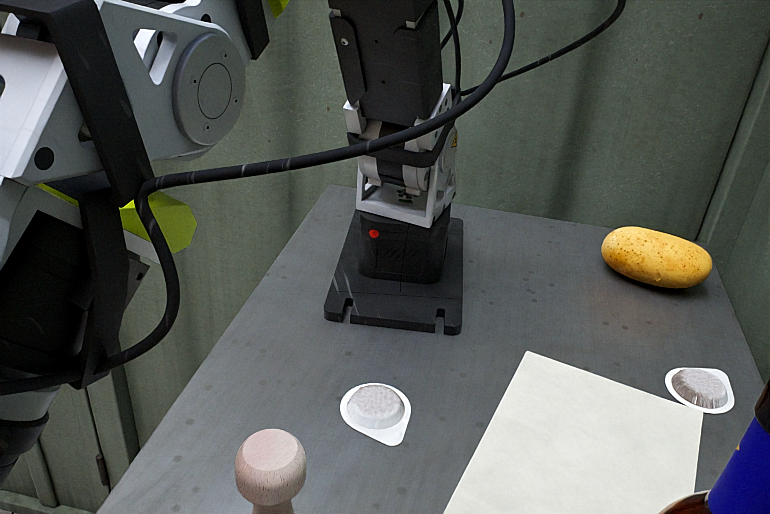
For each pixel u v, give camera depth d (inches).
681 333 24.20
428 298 24.32
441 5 30.72
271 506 12.50
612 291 26.33
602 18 29.51
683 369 21.91
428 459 18.30
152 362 46.19
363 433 18.91
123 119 7.93
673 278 25.56
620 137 31.47
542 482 17.86
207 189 37.77
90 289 8.56
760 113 28.23
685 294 26.50
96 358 9.18
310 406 19.74
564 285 26.47
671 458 18.91
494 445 18.88
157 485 16.96
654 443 19.37
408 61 18.52
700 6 27.67
